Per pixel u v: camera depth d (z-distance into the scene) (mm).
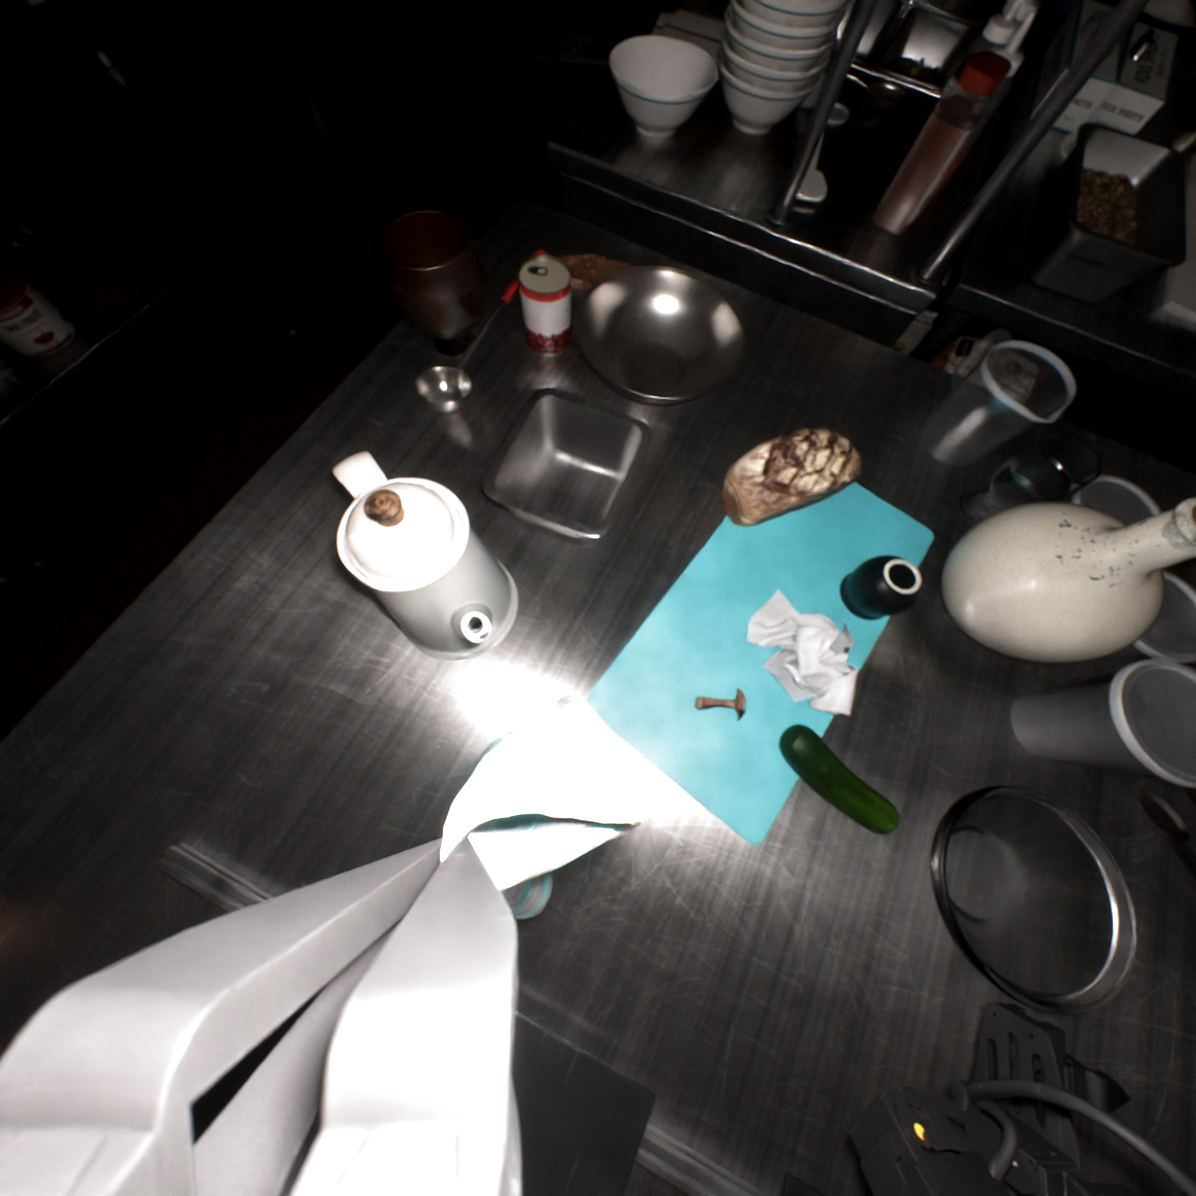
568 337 717
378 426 666
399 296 597
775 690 566
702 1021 454
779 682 570
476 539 437
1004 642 516
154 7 1254
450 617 446
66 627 1354
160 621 553
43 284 1521
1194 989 489
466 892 86
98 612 1387
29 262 1529
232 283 1859
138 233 1603
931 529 664
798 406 726
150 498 1510
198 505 1513
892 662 592
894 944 487
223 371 1711
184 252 1641
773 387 736
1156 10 1036
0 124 1186
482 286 622
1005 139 960
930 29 1120
